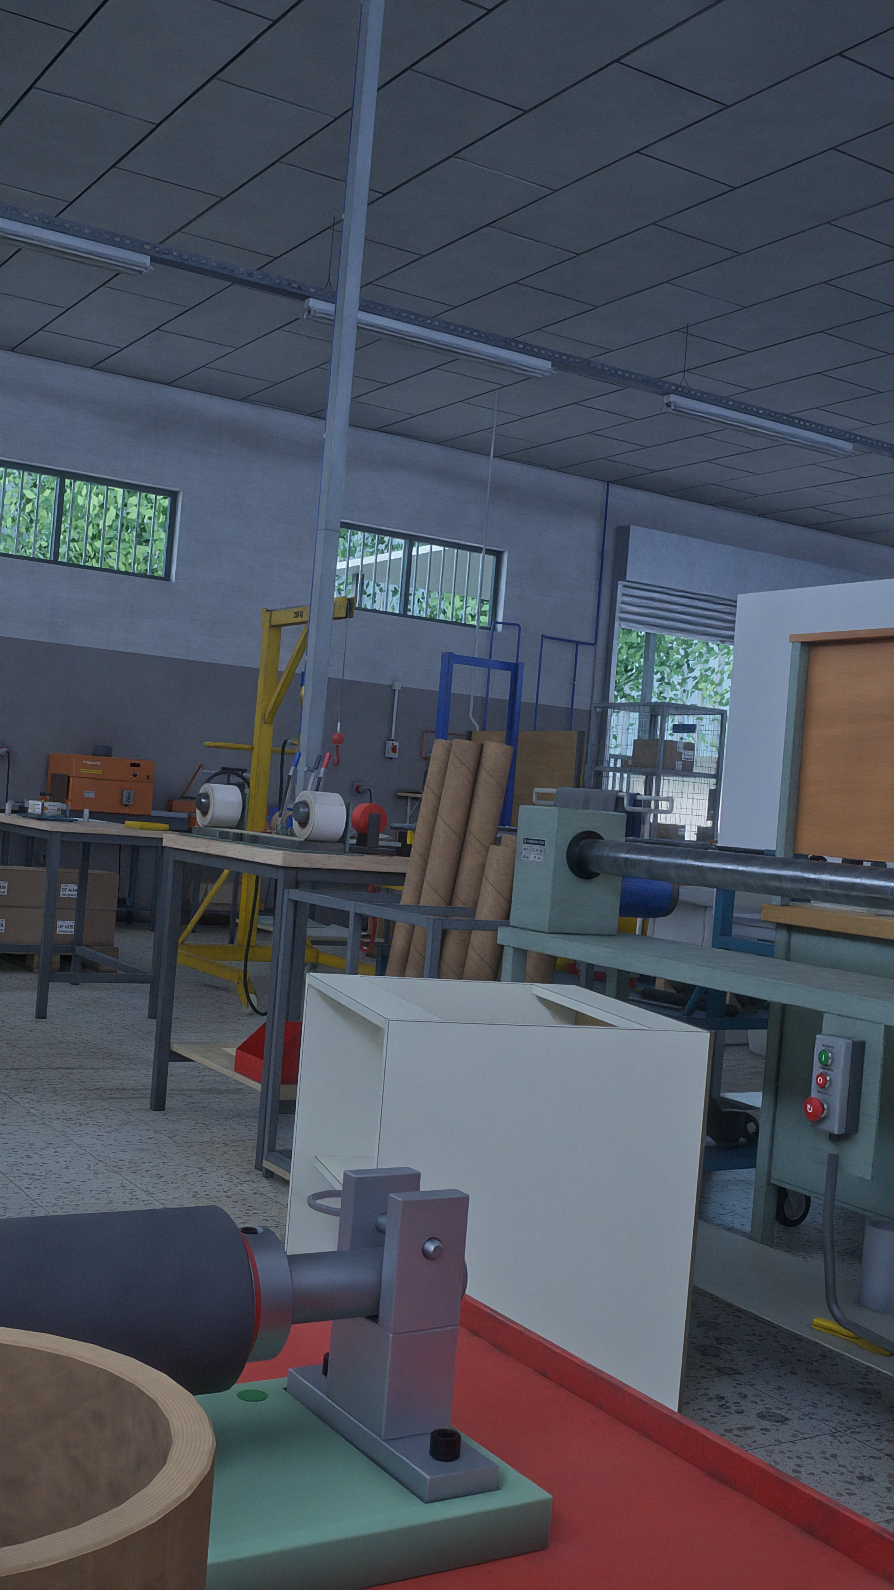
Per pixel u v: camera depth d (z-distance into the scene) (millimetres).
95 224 8568
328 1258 467
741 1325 3377
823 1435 2782
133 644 11873
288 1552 405
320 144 7276
